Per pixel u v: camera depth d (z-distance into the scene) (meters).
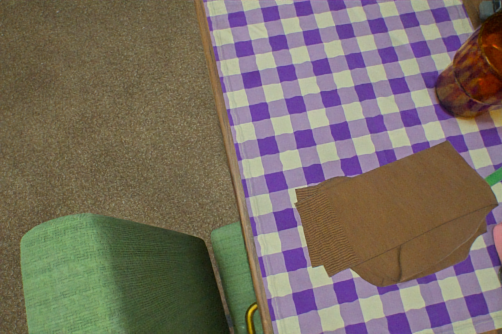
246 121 0.394
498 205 0.356
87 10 1.277
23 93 1.188
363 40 0.425
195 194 1.121
